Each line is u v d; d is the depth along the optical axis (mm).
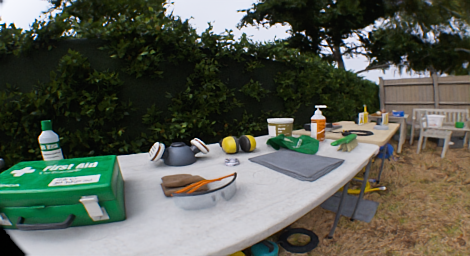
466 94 2038
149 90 954
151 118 968
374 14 6299
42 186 126
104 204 173
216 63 1206
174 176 361
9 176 108
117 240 138
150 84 955
